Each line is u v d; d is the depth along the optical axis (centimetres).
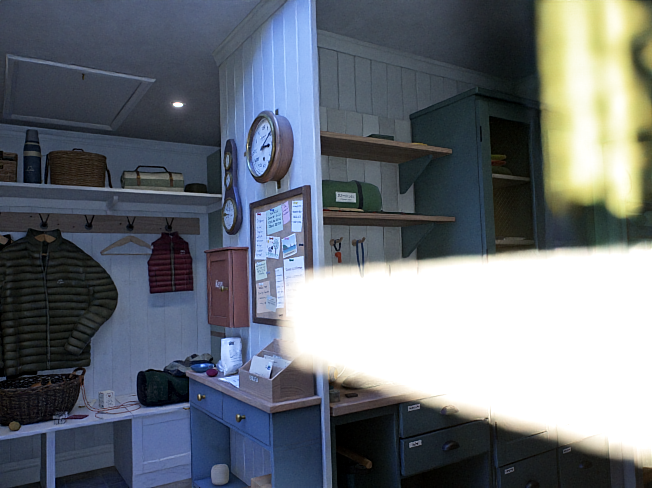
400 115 260.4
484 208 223.9
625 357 8.2
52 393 314.9
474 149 227.9
